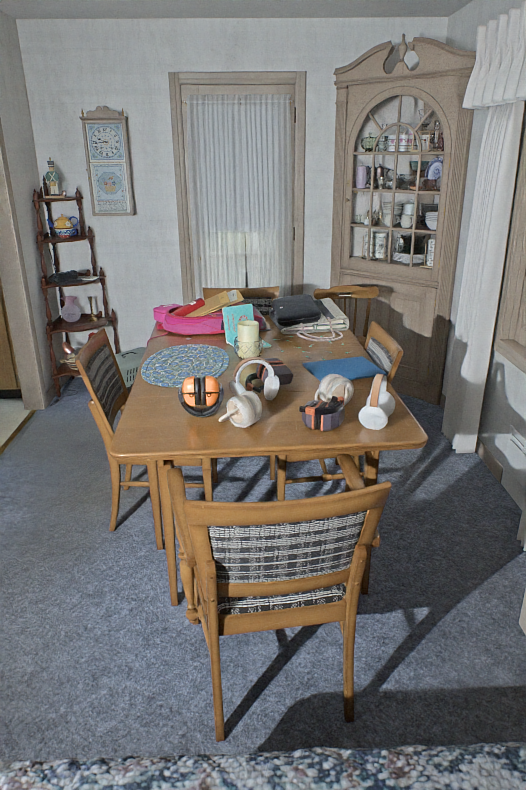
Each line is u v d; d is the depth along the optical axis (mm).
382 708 1874
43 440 3641
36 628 2202
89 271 4325
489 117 2919
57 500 3011
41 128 3980
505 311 3038
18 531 2767
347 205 4131
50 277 4190
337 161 4069
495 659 2050
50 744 1770
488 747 917
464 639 2134
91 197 4074
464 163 3483
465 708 1871
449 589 2377
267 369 2352
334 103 3979
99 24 3761
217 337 3063
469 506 2927
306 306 3172
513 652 2077
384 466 3304
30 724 1833
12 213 3592
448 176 3585
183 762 893
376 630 2178
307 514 1443
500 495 3017
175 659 2062
